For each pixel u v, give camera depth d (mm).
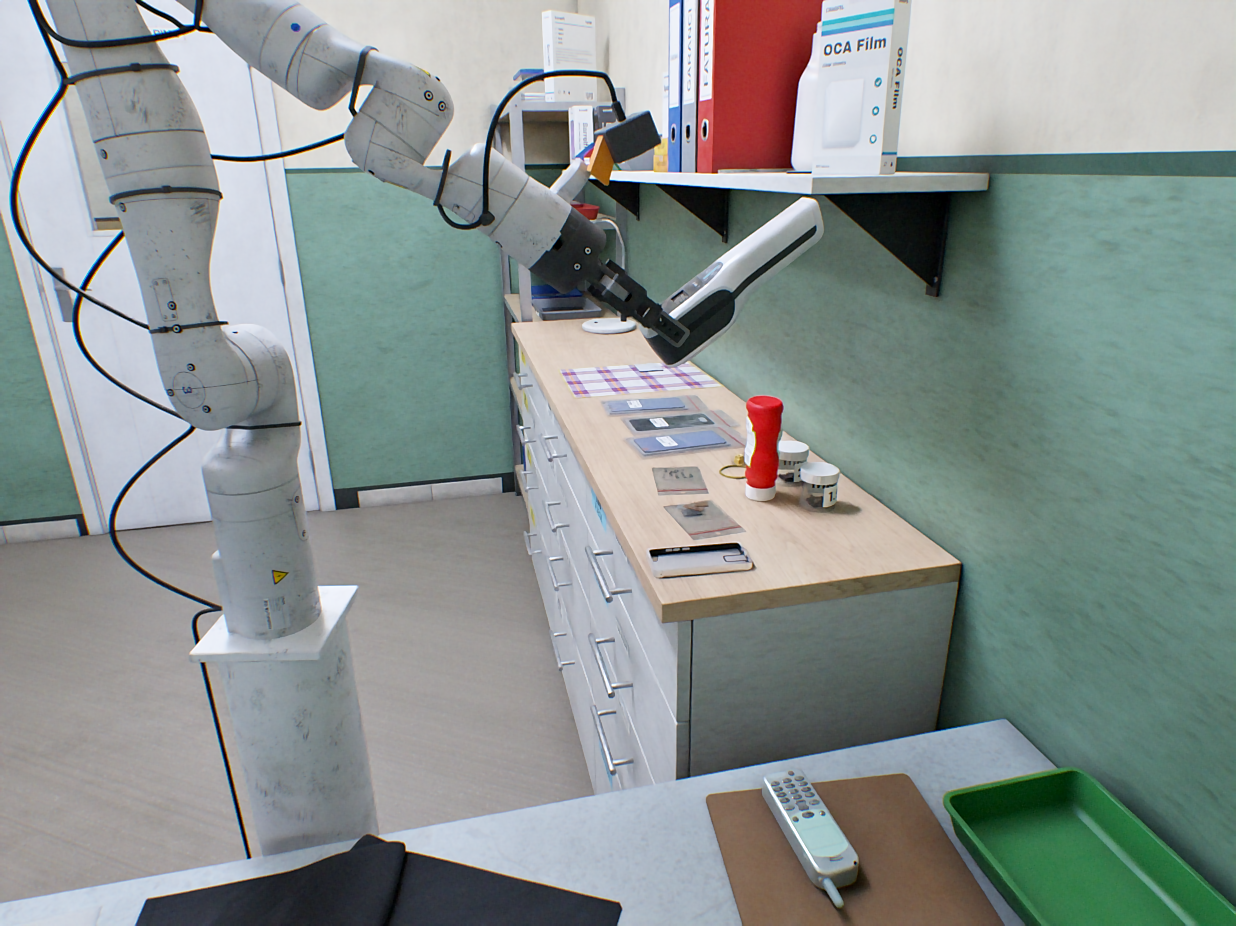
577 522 1656
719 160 1156
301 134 2972
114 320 3039
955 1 916
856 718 1049
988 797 787
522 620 2624
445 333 3344
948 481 1015
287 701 851
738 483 1257
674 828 794
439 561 3024
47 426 3111
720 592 939
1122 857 746
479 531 3268
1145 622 737
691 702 978
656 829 793
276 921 695
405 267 3218
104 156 678
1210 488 660
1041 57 797
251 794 913
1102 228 744
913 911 697
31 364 3024
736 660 970
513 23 3009
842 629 992
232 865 758
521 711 2186
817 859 724
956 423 988
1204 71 631
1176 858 702
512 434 3511
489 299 3338
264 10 658
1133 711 759
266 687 840
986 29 870
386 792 1908
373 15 2895
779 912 699
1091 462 783
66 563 3050
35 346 3007
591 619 1589
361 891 714
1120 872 732
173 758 2027
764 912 699
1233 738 660
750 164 1169
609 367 1980
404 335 3308
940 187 875
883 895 713
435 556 3064
